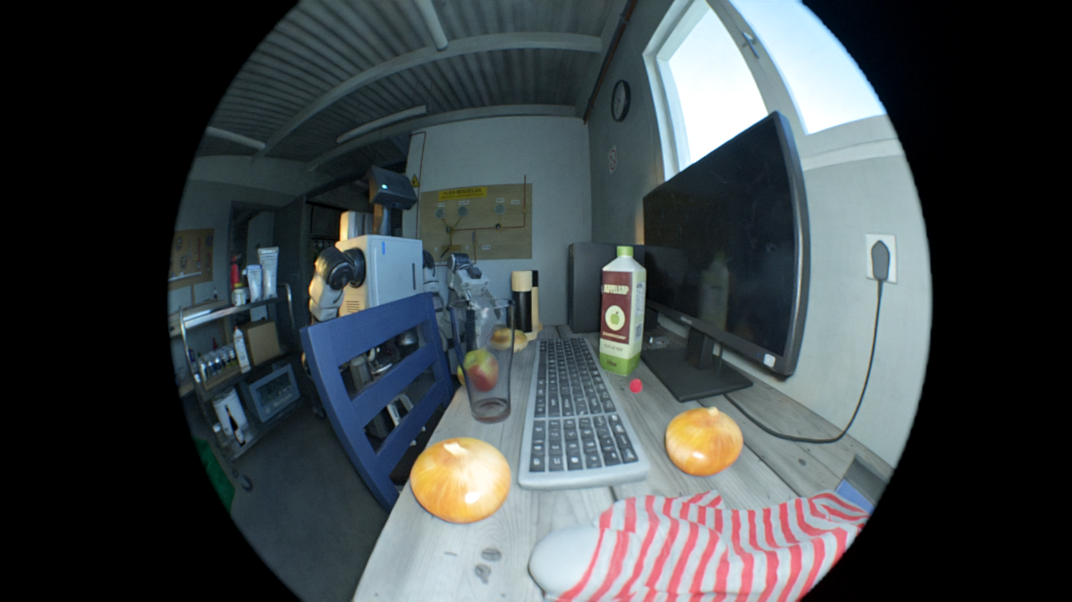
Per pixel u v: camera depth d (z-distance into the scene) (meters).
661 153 0.719
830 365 0.174
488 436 0.265
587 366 0.438
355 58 0.704
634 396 0.355
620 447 0.214
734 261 0.259
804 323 0.150
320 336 0.225
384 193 0.568
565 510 0.160
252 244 1.727
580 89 1.907
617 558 0.084
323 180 2.542
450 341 0.843
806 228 0.135
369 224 0.702
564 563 0.086
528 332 0.669
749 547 0.058
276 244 1.663
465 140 1.709
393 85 1.338
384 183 0.572
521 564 0.103
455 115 2.194
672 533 0.092
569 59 1.373
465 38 0.964
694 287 0.370
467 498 0.124
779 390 0.289
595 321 0.708
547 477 0.187
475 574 0.088
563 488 0.182
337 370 0.248
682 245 0.406
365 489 0.633
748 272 0.231
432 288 0.879
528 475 0.190
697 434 0.172
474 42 0.981
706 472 0.148
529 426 0.271
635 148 0.931
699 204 0.332
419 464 0.146
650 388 0.375
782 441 0.166
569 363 0.448
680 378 0.367
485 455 0.164
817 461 0.099
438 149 1.701
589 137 1.764
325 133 1.576
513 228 1.841
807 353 0.233
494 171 1.775
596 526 0.111
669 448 0.185
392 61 0.931
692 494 0.151
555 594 0.067
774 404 0.245
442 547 0.106
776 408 0.234
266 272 0.644
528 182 1.809
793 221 0.145
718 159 0.256
